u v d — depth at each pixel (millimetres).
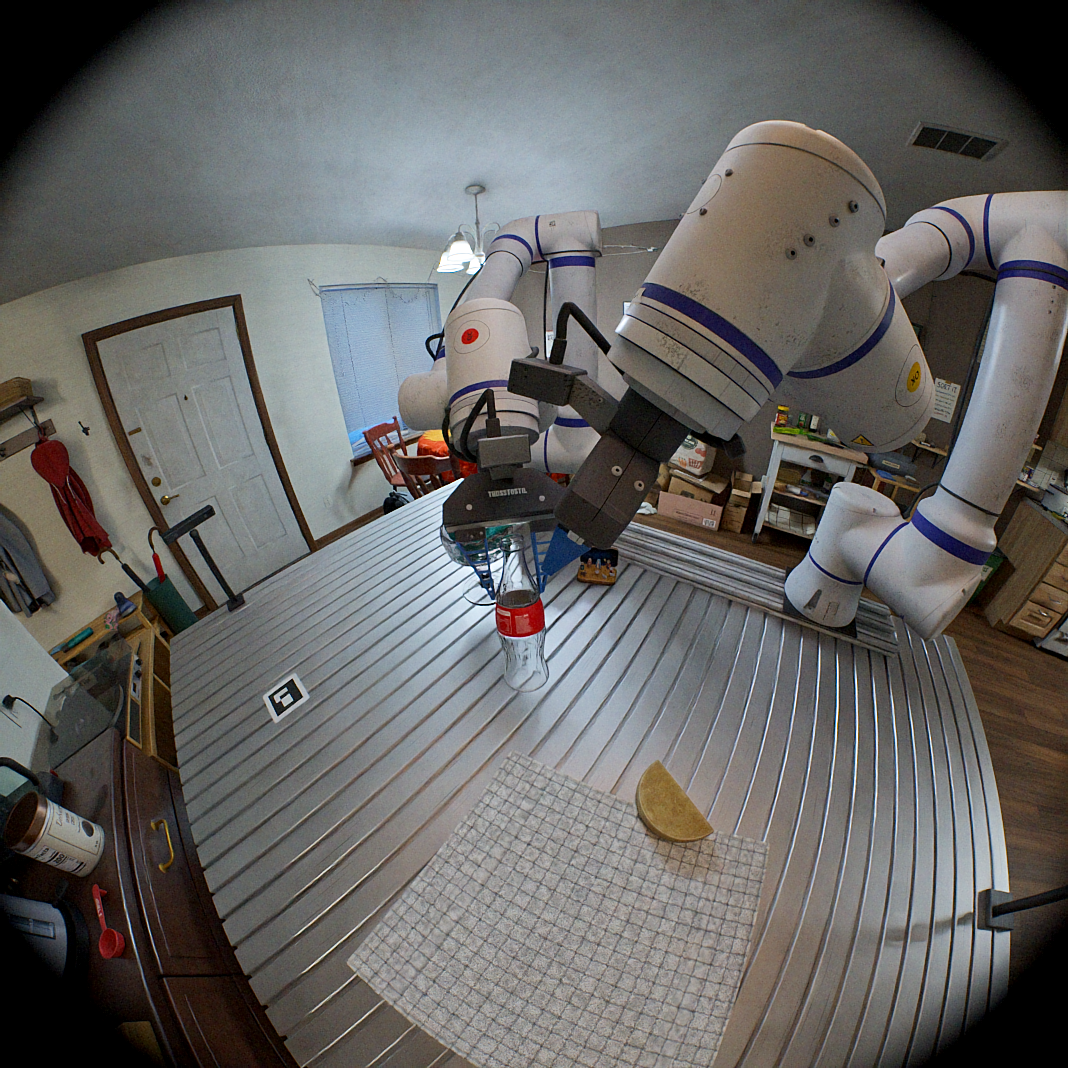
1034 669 698
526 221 582
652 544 899
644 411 177
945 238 150
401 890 273
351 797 374
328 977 146
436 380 450
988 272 616
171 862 206
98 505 976
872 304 97
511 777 420
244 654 599
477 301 303
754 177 80
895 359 114
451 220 1757
